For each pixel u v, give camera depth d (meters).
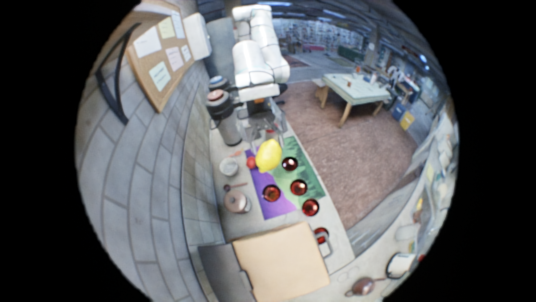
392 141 1.730
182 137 0.495
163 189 0.274
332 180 1.508
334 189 1.432
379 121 2.084
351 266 0.315
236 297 0.122
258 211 0.581
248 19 0.366
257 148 0.808
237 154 0.794
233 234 0.512
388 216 0.566
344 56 5.488
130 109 0.180
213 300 0.133
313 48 6.717
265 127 0.355
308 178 0.660
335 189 1.430
